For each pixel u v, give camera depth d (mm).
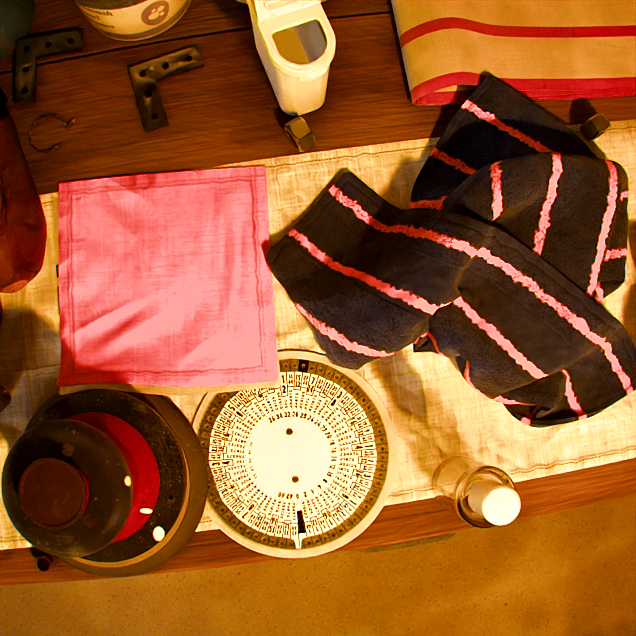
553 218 523
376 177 572
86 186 563
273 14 476
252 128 575
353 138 577
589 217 517
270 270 558
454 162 570
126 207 561
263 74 581
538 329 510
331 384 548
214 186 565
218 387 544
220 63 582
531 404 531
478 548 1377
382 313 508
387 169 573
